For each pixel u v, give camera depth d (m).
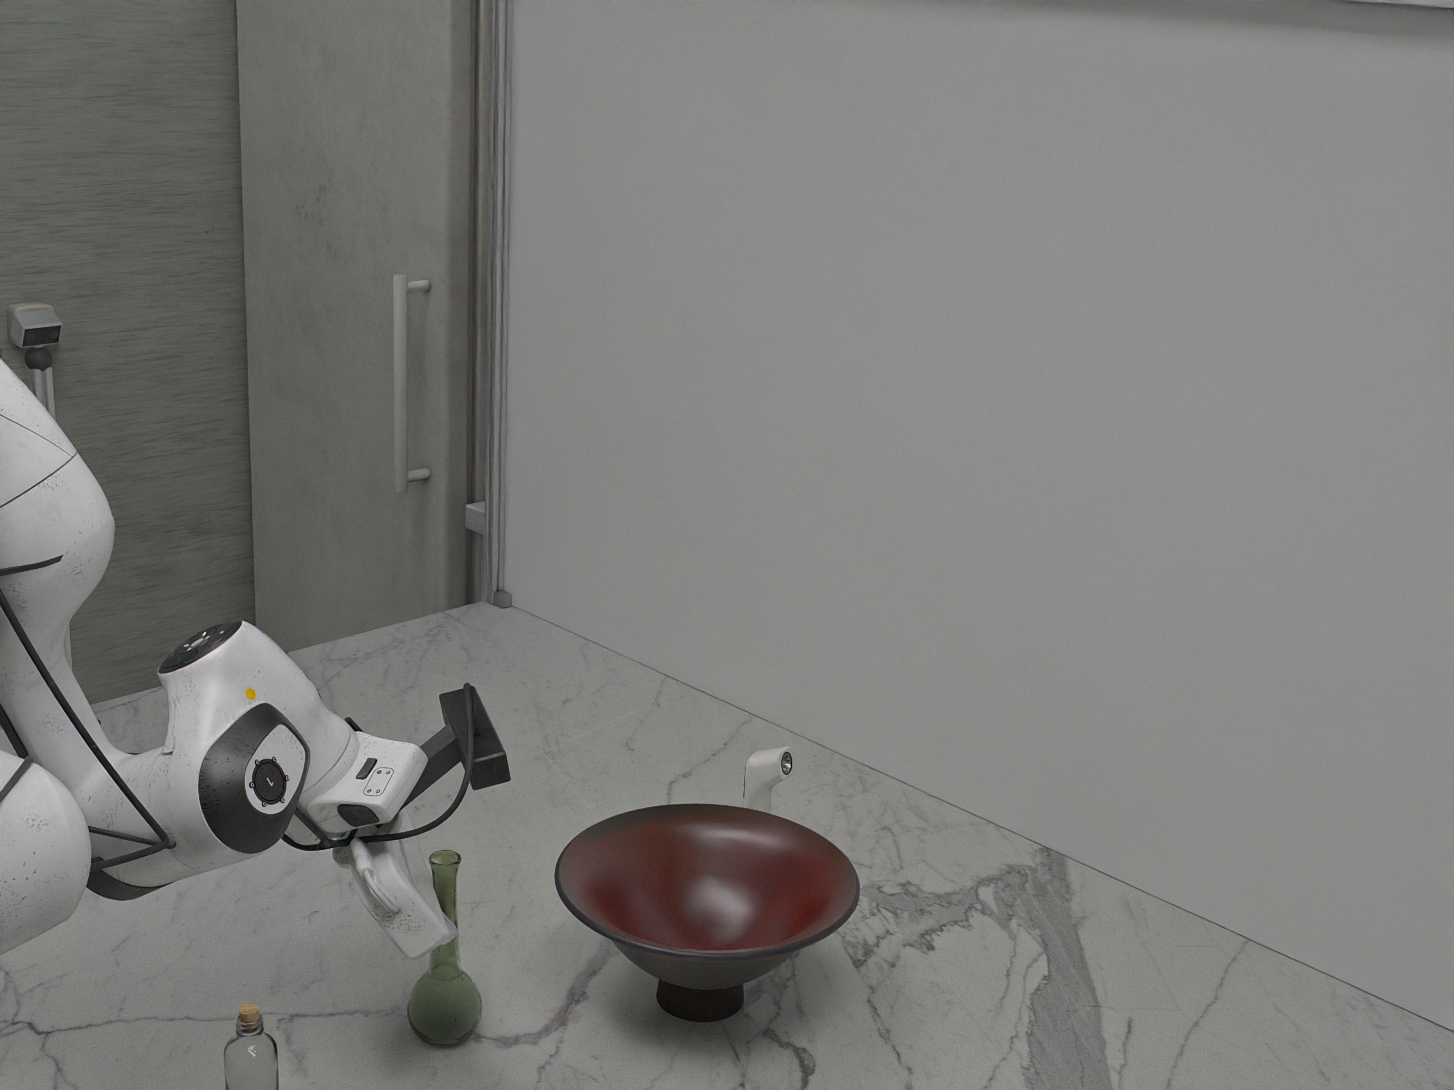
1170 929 1.732
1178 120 1.612
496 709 2.131
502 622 2.397
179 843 1.254
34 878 0.977
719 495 2.126
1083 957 1.675
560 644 2.334
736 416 2.081
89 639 3.200
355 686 2.173
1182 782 1.742
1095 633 1.781
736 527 2.116
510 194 2.294
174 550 3.272
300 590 3.228
